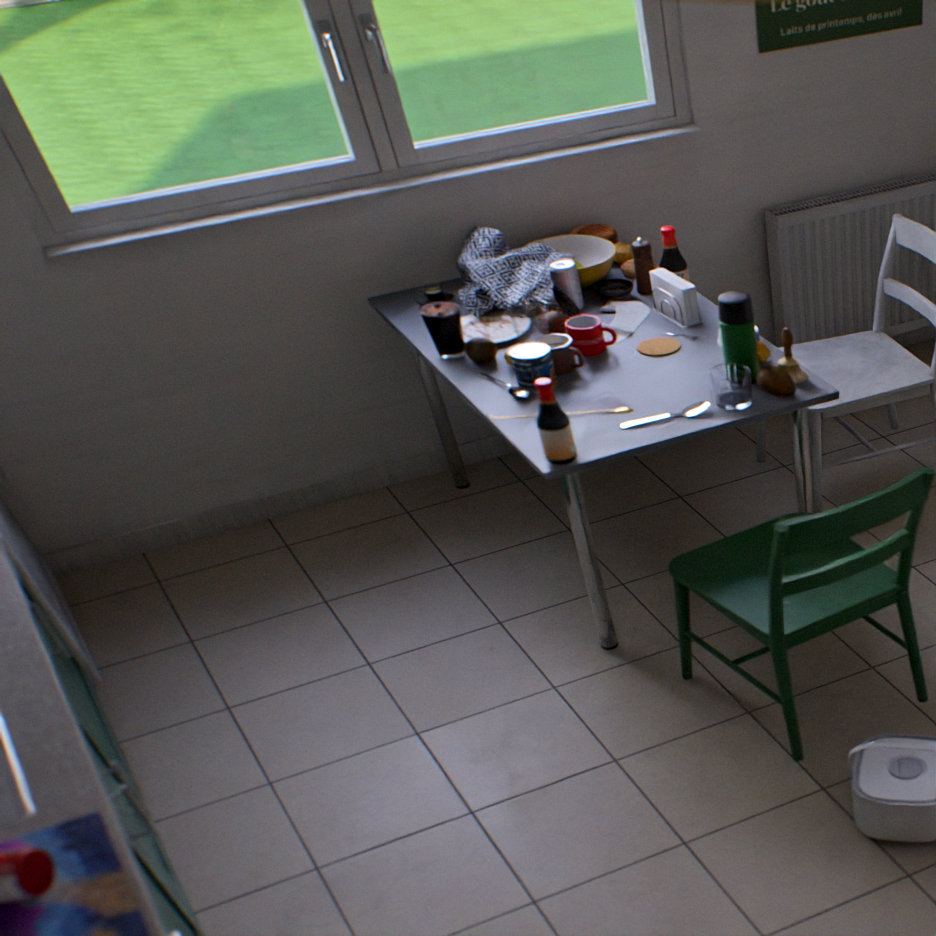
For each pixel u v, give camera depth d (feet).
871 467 14.107
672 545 13.109
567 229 13.025
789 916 9.681
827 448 14.398
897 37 13.341
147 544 13.088
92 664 11.444
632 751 10.971
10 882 6.213
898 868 10.004
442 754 10.973
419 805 10.549
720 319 10.615
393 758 10.945
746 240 14.076
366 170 11.812
